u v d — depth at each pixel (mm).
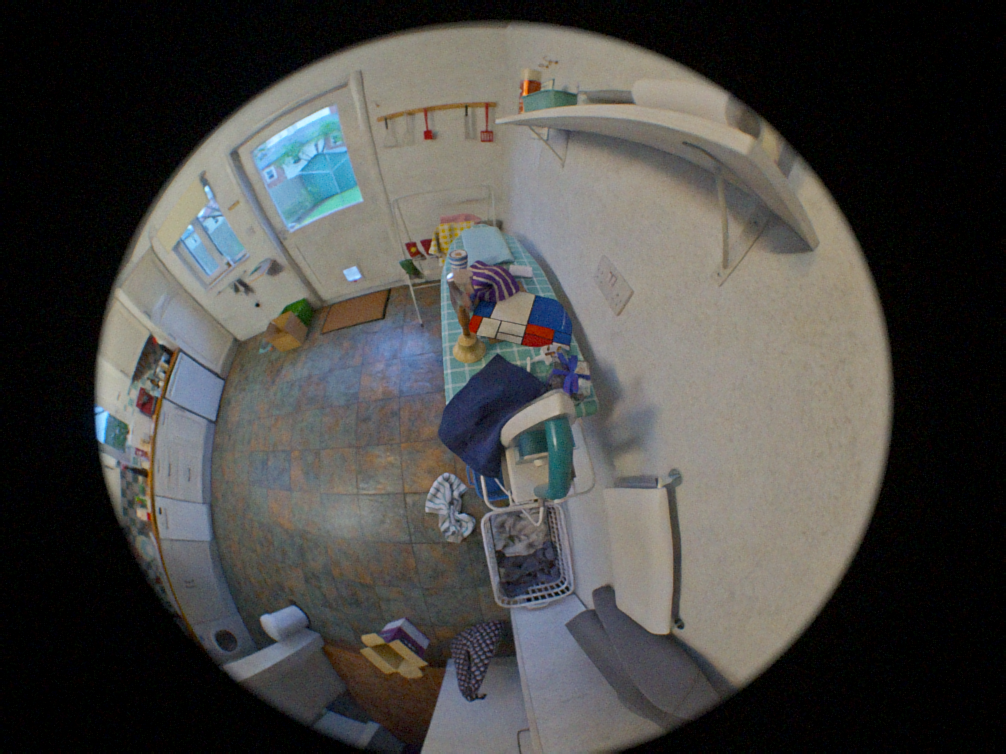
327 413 1402
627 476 503
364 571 980
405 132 577
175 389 690
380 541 1080
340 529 1085
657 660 118
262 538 941
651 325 360
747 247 110
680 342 296
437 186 1071
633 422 471
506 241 791
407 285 1912
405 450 1318
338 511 1134
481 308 618
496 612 908
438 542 1102
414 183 1006
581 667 283
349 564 988
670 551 258
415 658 519
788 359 105
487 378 521
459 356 546
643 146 153
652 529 299
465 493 1224
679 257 237
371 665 574
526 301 632
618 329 475
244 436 1283
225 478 1087
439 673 623
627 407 490
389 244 1526
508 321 599
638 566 313
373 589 929
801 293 62
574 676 245
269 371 1555
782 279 82
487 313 611
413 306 1790
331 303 1870
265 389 1477
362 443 1326
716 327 214
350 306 1822
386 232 1405
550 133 360
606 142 218
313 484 1191
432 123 571
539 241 821
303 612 703
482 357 555
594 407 508
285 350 1638
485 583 998
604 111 58
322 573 924
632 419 474
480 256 723
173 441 598
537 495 392
